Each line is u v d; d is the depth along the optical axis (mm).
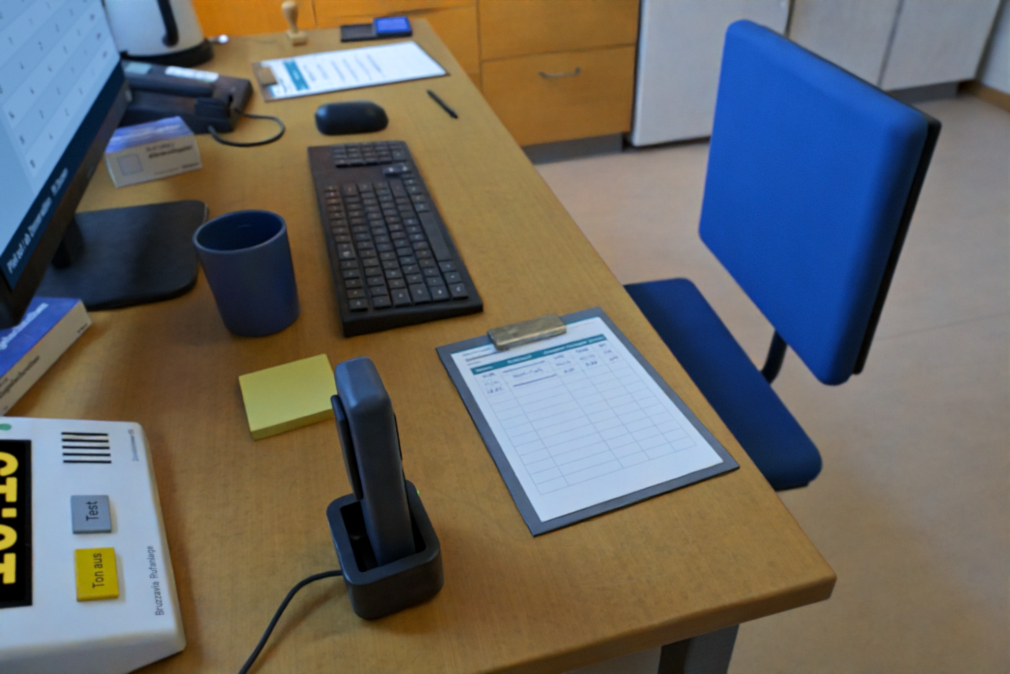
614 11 2517
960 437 1624
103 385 668
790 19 2779
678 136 2852
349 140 1109
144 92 1157
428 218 870
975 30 3009
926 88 3182
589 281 784
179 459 592
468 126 1141
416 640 462
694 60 2694
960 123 3019
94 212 914
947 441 1615
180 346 712
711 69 2732
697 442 586
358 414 395
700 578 492
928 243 2279
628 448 583
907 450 1597
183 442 607
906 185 763
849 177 804
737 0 2611
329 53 1451
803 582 488
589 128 2734
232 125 1145
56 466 522
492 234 870
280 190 979
